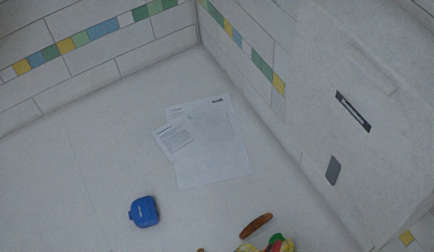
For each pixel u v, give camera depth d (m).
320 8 0.460
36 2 0.932
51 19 0.994
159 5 1.152
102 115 1.206
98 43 1.139
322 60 0.497
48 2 0.952
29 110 1.177
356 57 0.418
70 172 1.088
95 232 0.973
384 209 0.501
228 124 1.146
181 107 1.198
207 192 1.022
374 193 0.509
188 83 1.256
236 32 1.021
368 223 0.569
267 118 1.098
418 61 0.399
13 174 1.097
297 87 0.586
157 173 1.067
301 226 0.944
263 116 1.121
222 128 1.139
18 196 1.050
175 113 1.185
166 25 1.224
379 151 0.457
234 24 1.008
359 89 0.451
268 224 0.955
